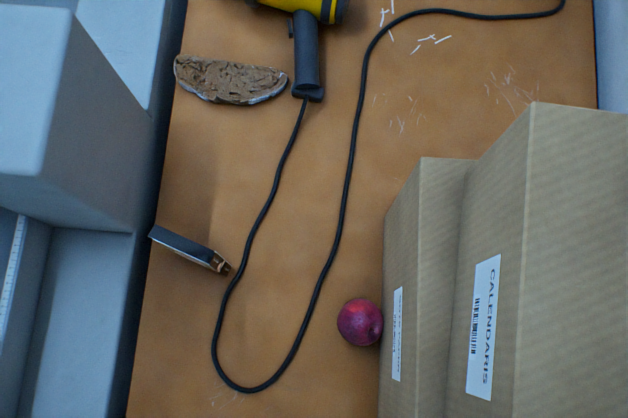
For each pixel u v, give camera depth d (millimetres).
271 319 776
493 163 439
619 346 332
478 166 485
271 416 746
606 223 350
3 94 532
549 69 868
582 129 365
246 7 893
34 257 751
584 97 856
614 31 849
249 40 879
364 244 802
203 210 813
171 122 846
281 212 813
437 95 857
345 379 757
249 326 774
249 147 837
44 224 771
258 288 787
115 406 771
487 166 456
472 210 483
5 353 698
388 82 862
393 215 706
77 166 594
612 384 327
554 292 339
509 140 407
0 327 695
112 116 680
